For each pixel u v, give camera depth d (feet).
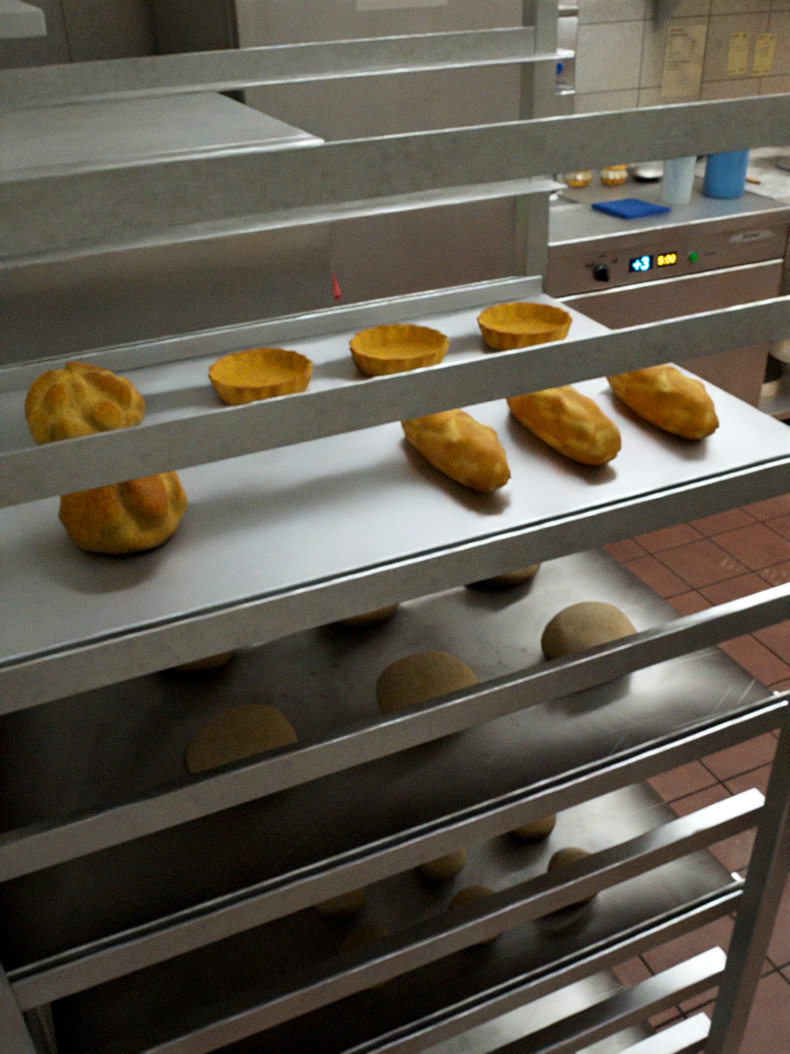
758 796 2.799
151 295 3.061
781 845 2.679
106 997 2.717
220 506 2.102
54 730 2.586
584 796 2.328
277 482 2.185
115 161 2.874
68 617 1.779
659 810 3.226
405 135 1.406
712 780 6.907
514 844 3.128
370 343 2.804
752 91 10.999
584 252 7.995
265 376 2.652
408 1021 2.631
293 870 2.178
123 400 2.329
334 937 2.860
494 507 2.061
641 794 3.288
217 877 2.168
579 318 3.010
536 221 3.107
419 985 2.720
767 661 7.980
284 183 1.369
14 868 1.749
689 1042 3.229
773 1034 5.311
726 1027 3.128
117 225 1.307
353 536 1.982
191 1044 2.183
